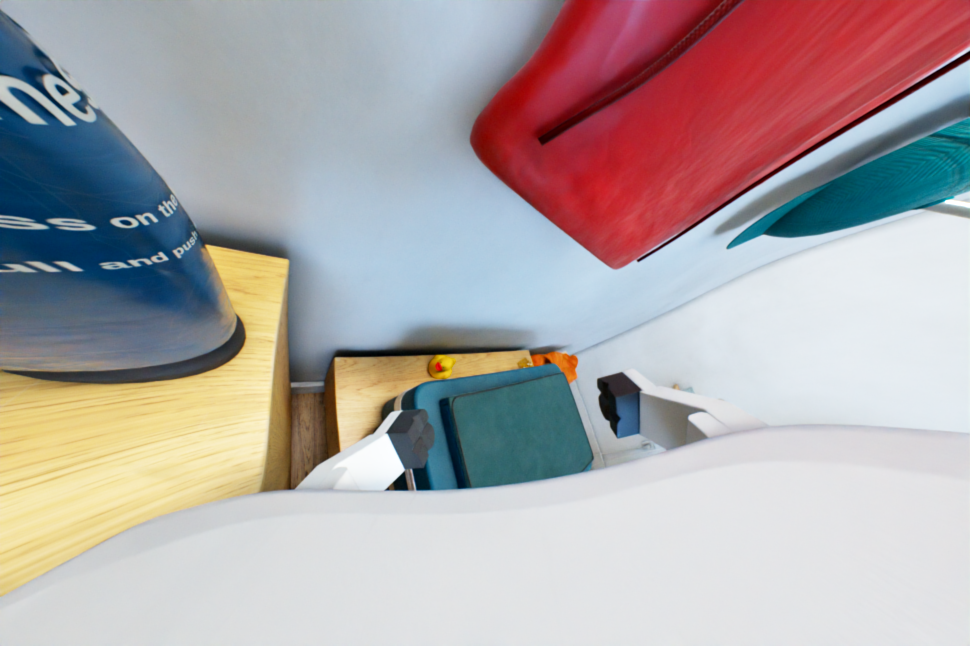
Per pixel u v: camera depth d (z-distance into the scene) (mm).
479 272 385
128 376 111
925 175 302
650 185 162
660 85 96
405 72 123
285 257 228
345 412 455
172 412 119
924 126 340
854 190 321
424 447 80
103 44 103
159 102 114
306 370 584
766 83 110
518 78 99
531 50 128
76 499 102
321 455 696
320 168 161
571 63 88
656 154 134
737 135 132
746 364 1110
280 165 147
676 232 260
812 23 96
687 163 145
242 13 97
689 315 1373
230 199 156
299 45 104
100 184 55
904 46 123
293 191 169
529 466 431
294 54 106
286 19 99
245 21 99
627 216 192
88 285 67
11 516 98
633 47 84
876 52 119
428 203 232
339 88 121
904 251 883
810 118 144
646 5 77
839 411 915
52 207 54
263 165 143
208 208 157
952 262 846
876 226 916
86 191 55
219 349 131
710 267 774
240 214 168
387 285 344
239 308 160
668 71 92
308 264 251
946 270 848
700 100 106
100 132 54
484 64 130
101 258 63
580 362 1943
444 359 628
